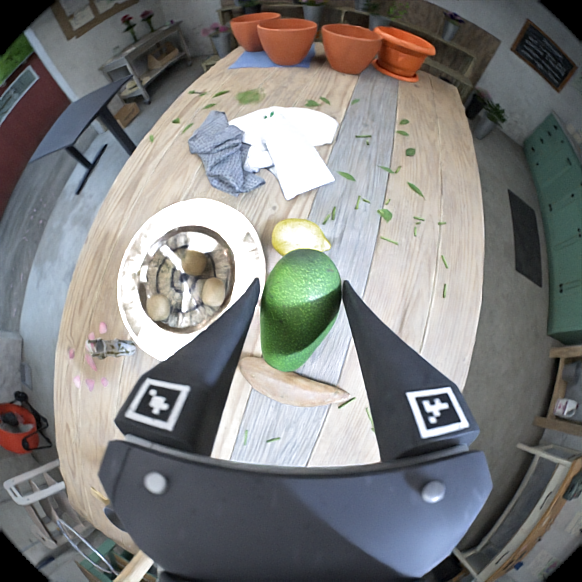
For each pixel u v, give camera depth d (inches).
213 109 20.84
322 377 16.14
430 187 18.92
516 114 52.40
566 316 40.84
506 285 53.64
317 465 14.90
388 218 18.13
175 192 18.74
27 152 64.73
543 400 46.30
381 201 18.51
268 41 17.55
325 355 16.41
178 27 45.15
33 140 64.64
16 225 59.80
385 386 2.98
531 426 44.81
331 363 16.31
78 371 15.76
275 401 15.84
